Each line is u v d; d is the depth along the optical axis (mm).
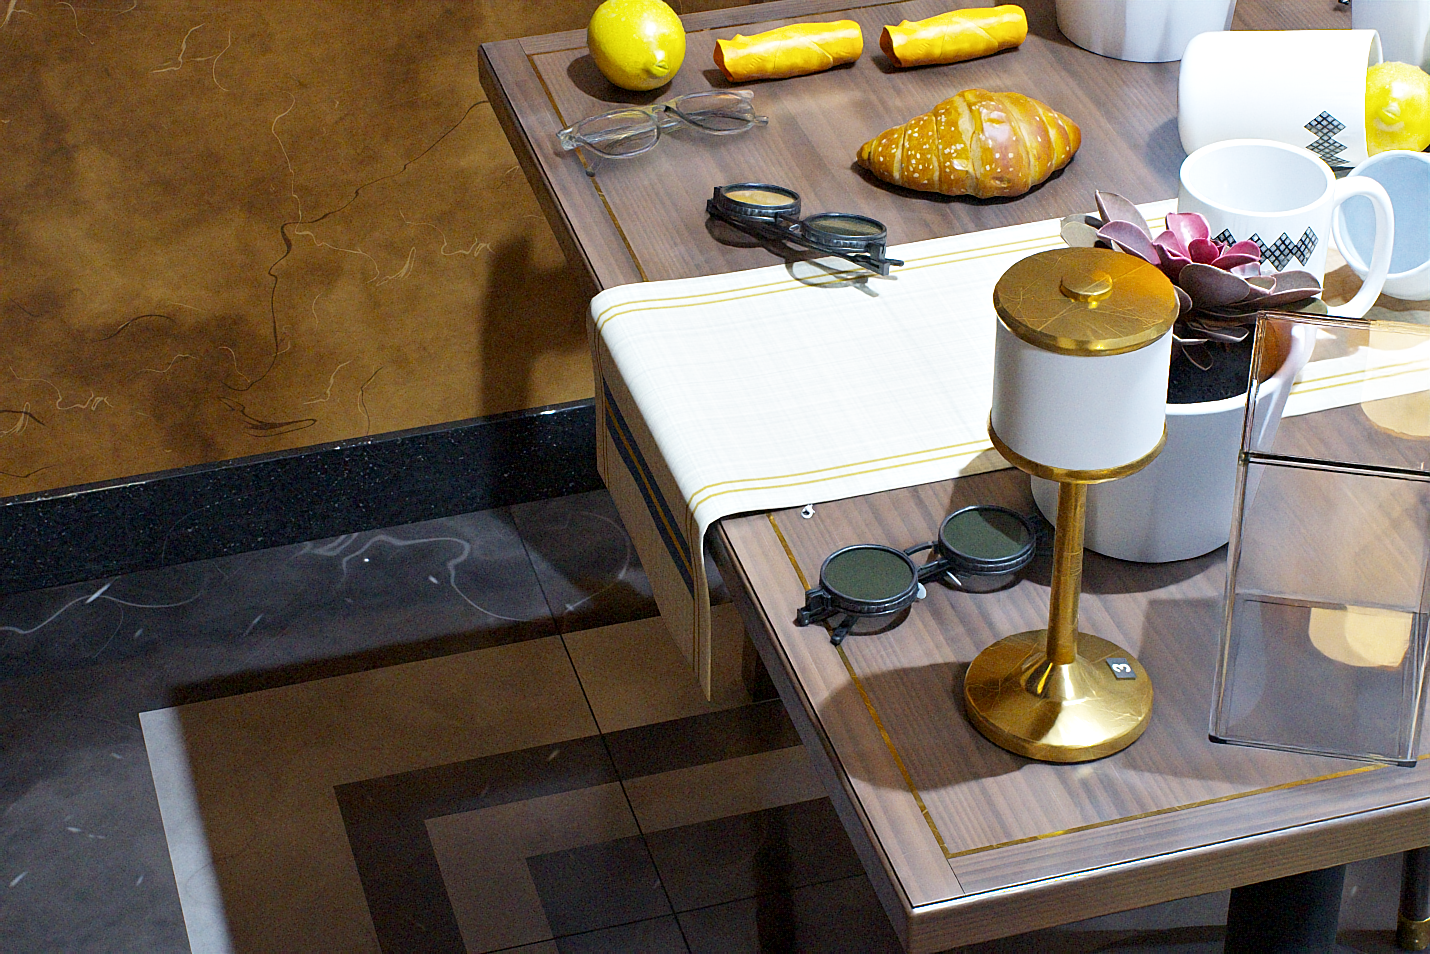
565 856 2564
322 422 2870
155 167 2675
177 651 2790
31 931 2497
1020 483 1698
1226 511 1624
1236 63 1924
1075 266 1420
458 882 2540
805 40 2069
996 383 1426
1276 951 2156
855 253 1894
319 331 2814
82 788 2639
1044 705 1518
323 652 2787
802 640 1588
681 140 2014
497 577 2876
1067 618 1505
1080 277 1403
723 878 2541
